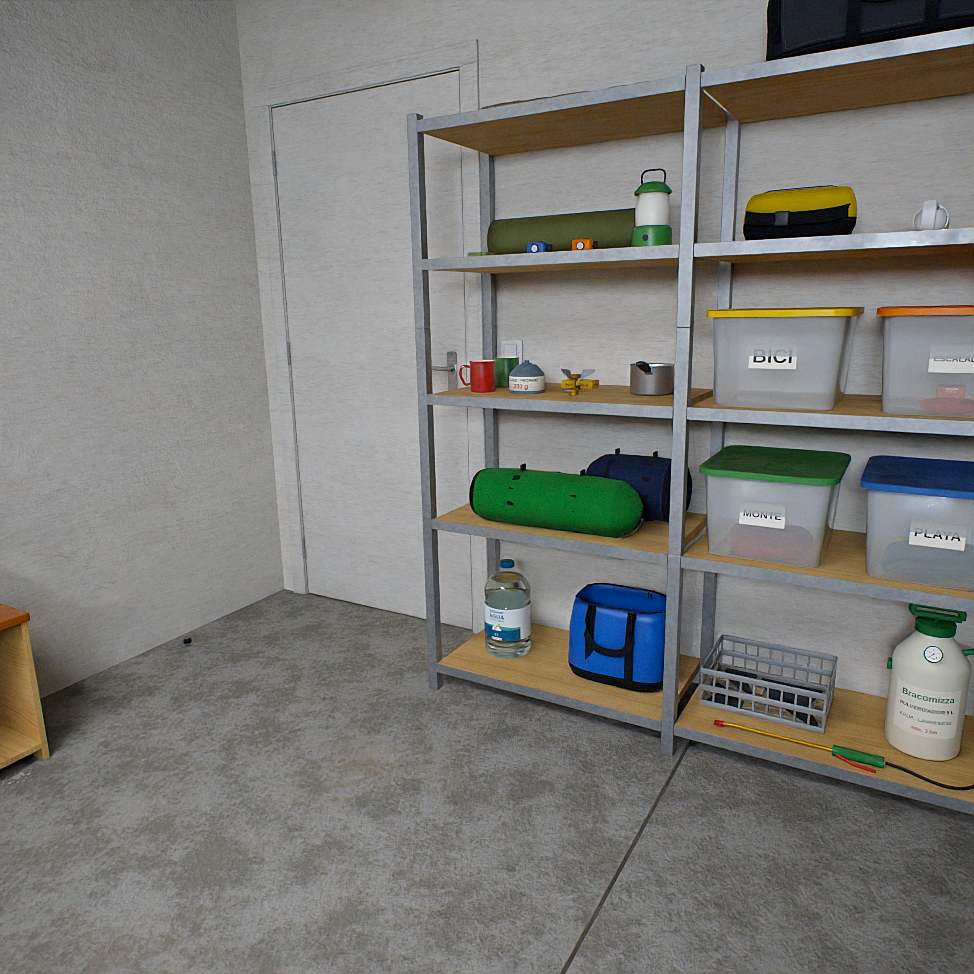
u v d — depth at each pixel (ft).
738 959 4.878
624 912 5.272
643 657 7.416
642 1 7.252
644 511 7.121
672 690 6.921
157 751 7.315
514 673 8.027
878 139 6.525
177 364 9.473
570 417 8.524
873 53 5.177
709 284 7.474
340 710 7.992
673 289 7.660
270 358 10.668
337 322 9.938
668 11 7.155
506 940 5.059
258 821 6.285
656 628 7.363
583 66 7.657
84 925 5.254
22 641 6.938
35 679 7.053
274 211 10.041
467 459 9.349
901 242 5.319
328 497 10.662
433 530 7.977
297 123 9.605
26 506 8.026
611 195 7.781
